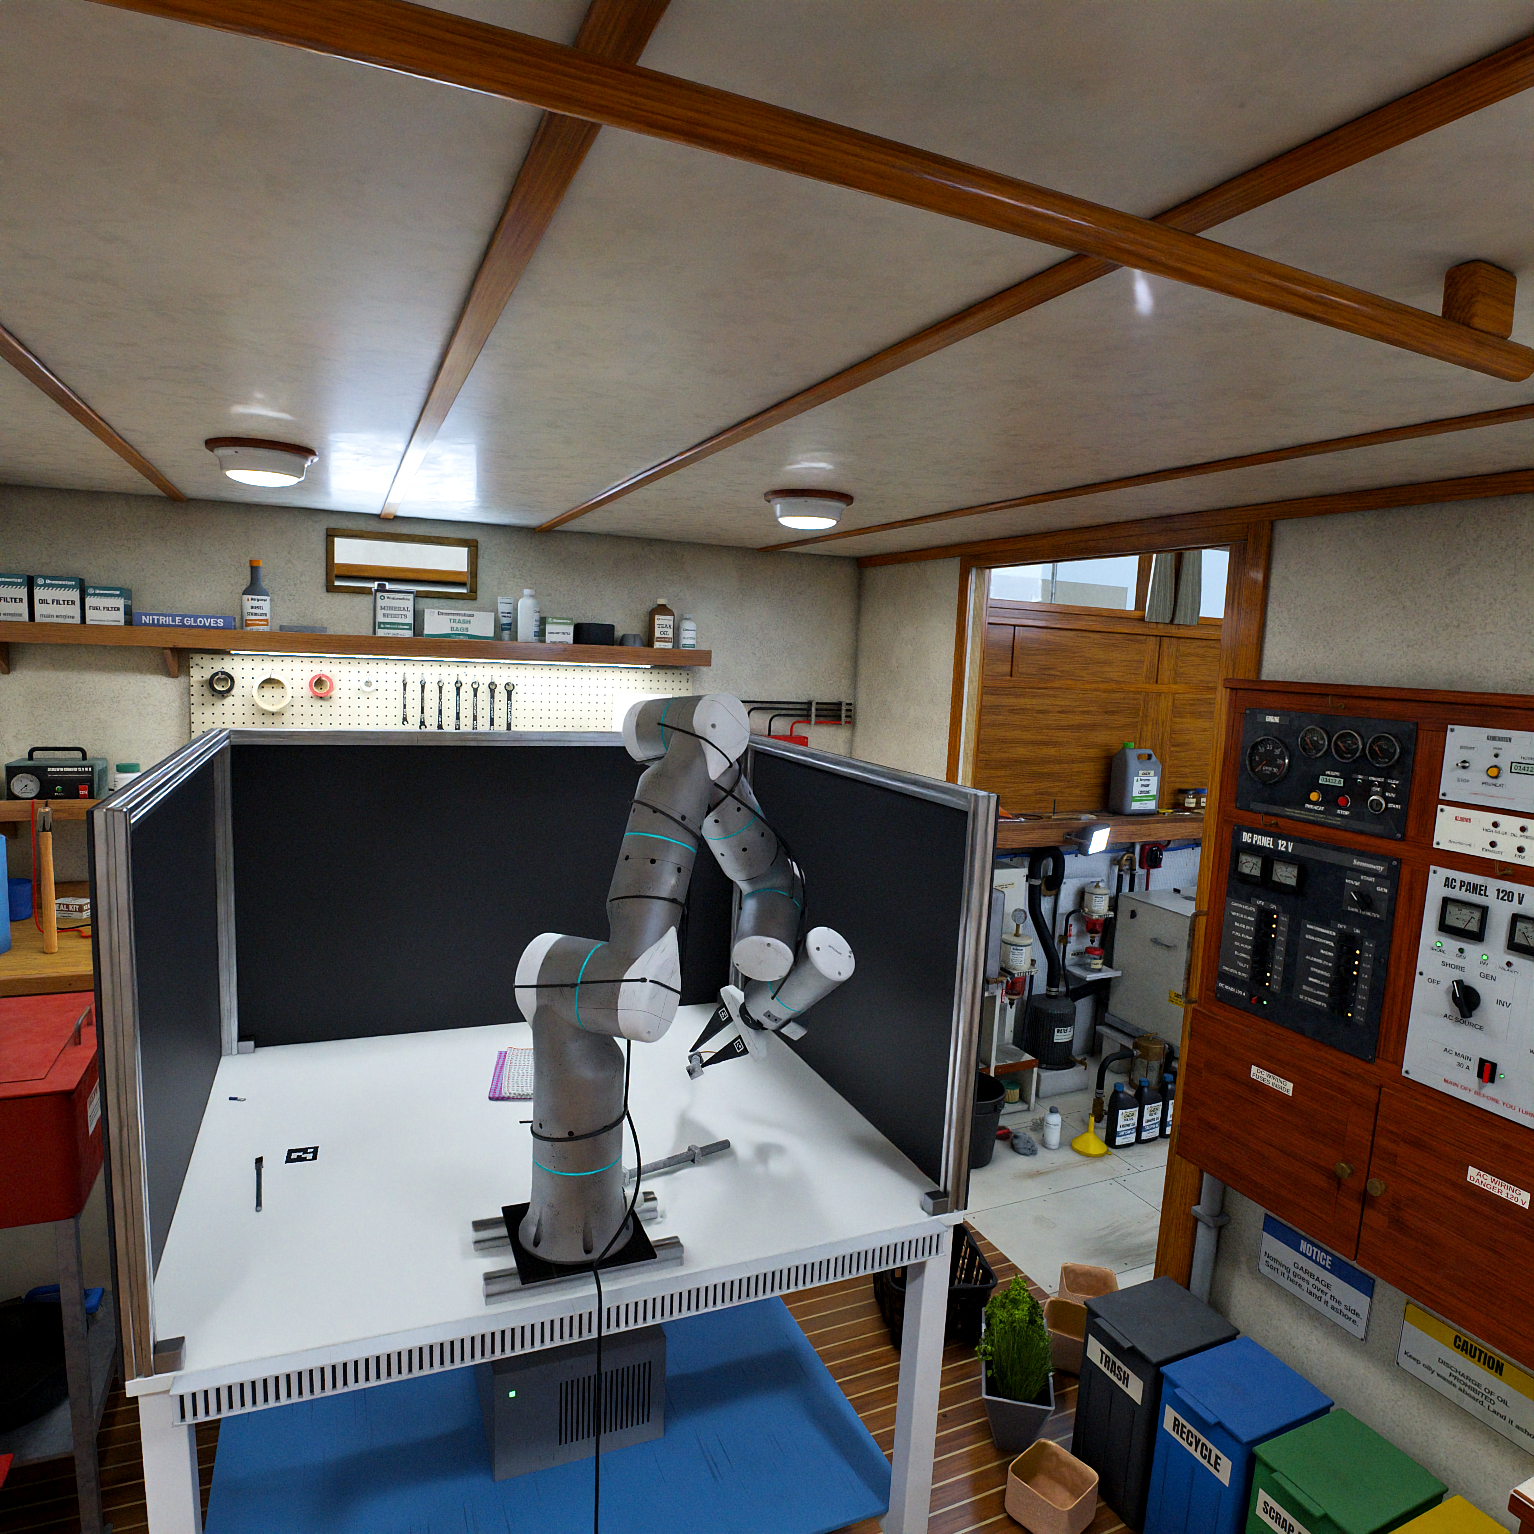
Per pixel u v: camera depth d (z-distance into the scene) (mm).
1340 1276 1803
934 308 960
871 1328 2411
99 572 2542
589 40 534
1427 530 1659
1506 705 1440
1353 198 685
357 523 2786
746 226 793
